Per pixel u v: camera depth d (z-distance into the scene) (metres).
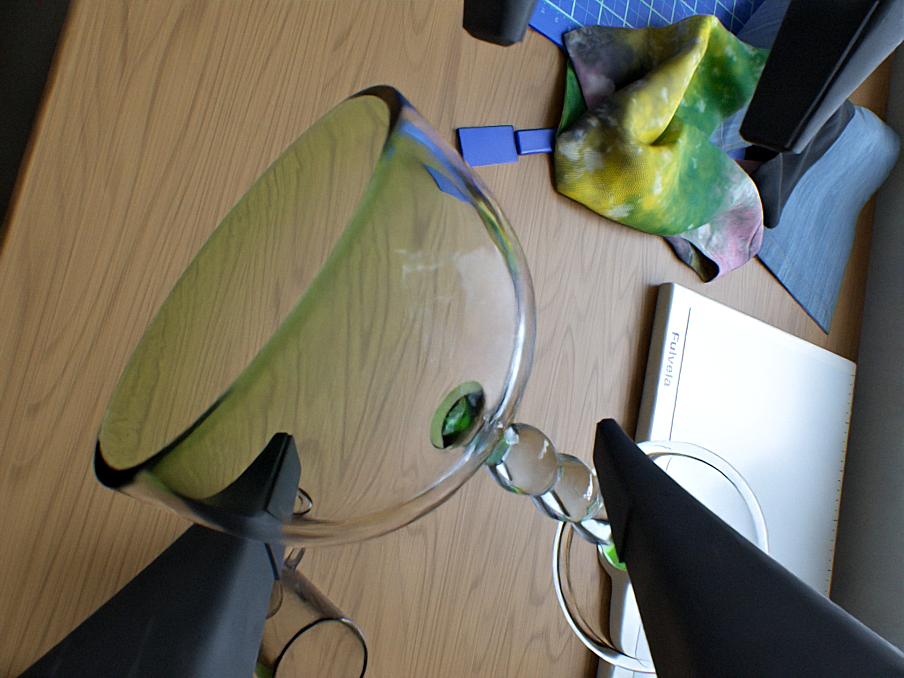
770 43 0.511
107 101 0.279
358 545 0.350
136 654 0.108
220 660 0.112
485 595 0.401
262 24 0.317
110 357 0.280
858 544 0.674
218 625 0.114
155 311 0.290
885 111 0.726
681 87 0.444
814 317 0.631
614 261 0.467
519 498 0.416
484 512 0.400
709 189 0.492
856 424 0.703
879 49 0.130
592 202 0.437
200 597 0.118
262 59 0.318
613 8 0.460
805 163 0.580
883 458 0.674
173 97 0.294
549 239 0.430
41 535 0.266
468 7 0.107
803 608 0.111
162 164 0.292
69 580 0.272
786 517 0.577
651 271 0.491
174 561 0.126
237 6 0.310
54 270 0.268
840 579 0.680
